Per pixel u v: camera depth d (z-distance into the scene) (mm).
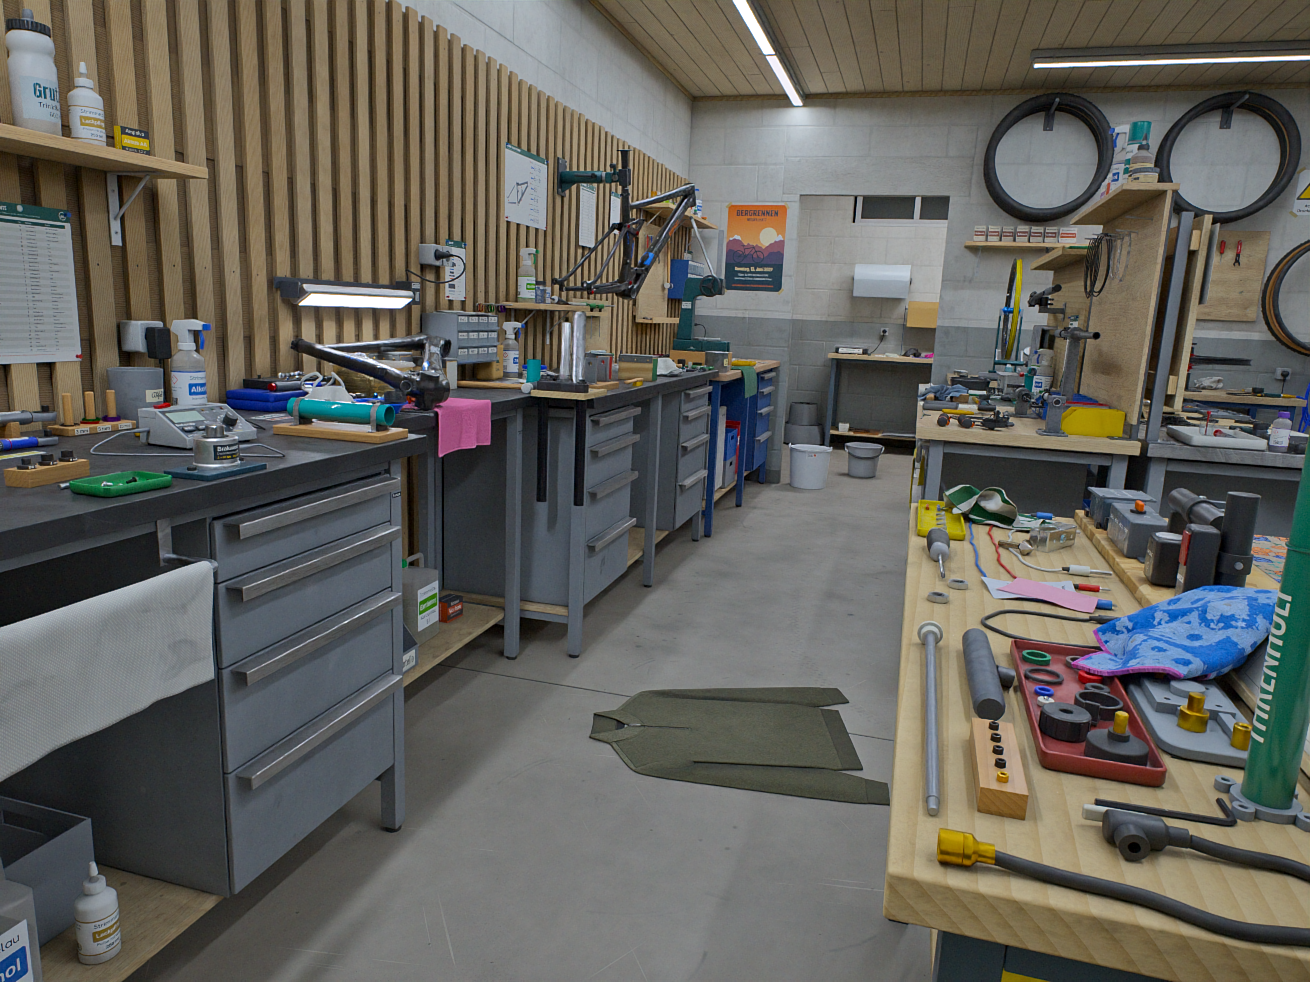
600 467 3180
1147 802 666
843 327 8829
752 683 3004
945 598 1119
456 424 2437
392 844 2025
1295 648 628
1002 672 858
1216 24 4395
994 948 589
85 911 1374
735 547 4763
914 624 1038
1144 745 710
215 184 2178
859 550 4815
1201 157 5531
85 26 1791
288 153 2407
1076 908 540
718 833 2125
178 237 2064
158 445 1656
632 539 4149
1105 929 536
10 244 1688
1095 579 1261
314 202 2532
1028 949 553
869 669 3171
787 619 3659
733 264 6460
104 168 1828
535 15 3836
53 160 1744
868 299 8715
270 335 2409
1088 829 626
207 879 1567
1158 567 1165
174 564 1329
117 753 1574
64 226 1789
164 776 1551
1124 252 2860
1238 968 518
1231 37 4575
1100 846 606
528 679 2960
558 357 4339
